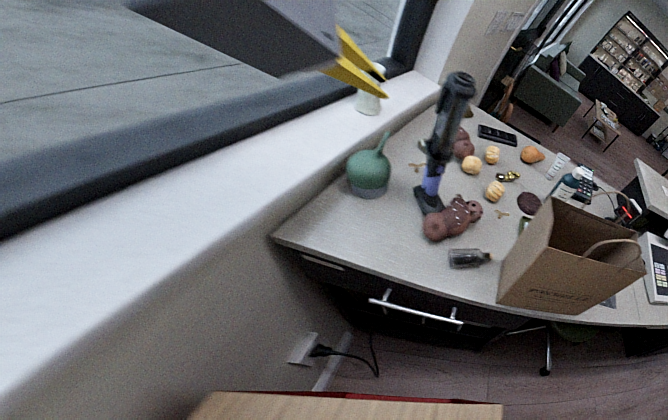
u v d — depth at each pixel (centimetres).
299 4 5.8
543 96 238.5
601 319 56.6
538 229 35.8
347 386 33.3
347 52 12.3
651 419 111.0
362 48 100.0
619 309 64.1
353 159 22.9
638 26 419.3
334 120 22.4
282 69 6.7
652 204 87.9
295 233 15.2
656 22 444.7
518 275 33.5
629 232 49.5
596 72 454.0
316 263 18.3
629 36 431.6
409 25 35.0
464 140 51.0
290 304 17.8
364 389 36.4
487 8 50.5
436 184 35.0
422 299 31.7
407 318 44.1
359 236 23.1
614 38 431.5
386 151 34.4
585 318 53.2
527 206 62.1
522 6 76.9
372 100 28.1
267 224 12.7
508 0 59.8
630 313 66.1
